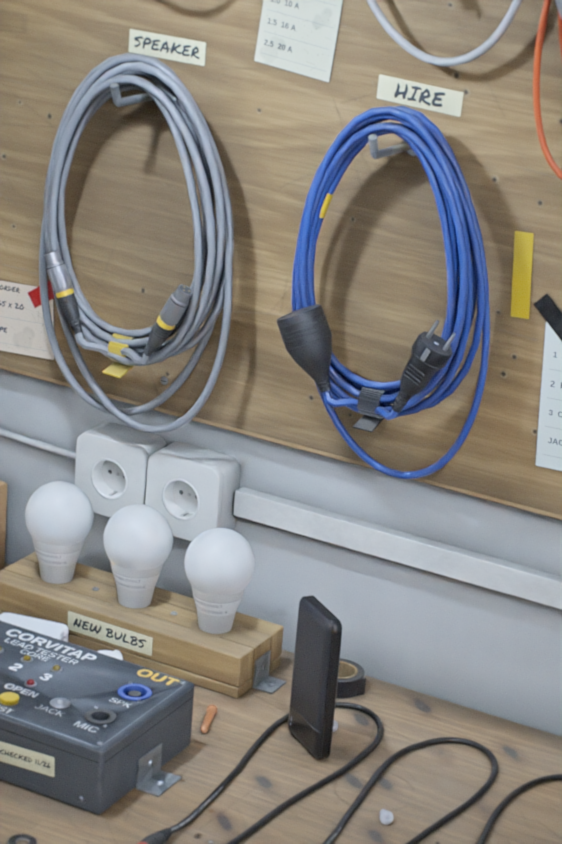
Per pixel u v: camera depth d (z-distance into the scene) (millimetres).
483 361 2049
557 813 2035
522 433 2088
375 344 2136
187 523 2266
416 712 2196
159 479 2268
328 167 2045
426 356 2015
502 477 2111
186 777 2041
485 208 2042
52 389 2355
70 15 2195
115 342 2206
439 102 2033
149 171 2202
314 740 2082
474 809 2030
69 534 2263
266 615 2306
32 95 2242
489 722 2189
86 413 2343
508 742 2154
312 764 2083
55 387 2353
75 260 2273
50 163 2194
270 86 2112
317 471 2228
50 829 1938
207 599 2198
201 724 2138
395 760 2103
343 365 2111
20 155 2269
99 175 2231
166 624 2231
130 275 2247
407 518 2194
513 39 1983
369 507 2211
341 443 2184
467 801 2030
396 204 2084
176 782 2031
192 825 1964
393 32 2005
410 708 2203
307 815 1996
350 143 2025
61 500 2259
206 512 2252
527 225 2027
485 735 2163
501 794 2059
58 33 2207
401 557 2189
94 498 2314
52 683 2049
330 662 2049
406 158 2065
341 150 2032
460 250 2000
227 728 2134
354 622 2257
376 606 2240
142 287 2243
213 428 2273
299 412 2197
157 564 2236
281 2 2079
